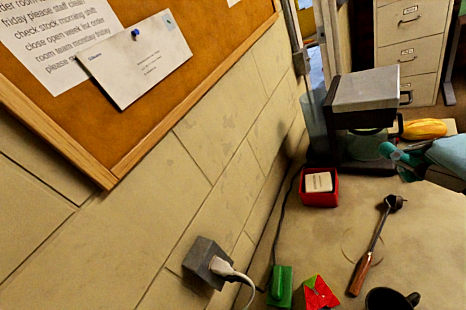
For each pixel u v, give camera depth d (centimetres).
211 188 52.6
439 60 174.0
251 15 61.8
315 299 50.0
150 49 35.8
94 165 29.4
